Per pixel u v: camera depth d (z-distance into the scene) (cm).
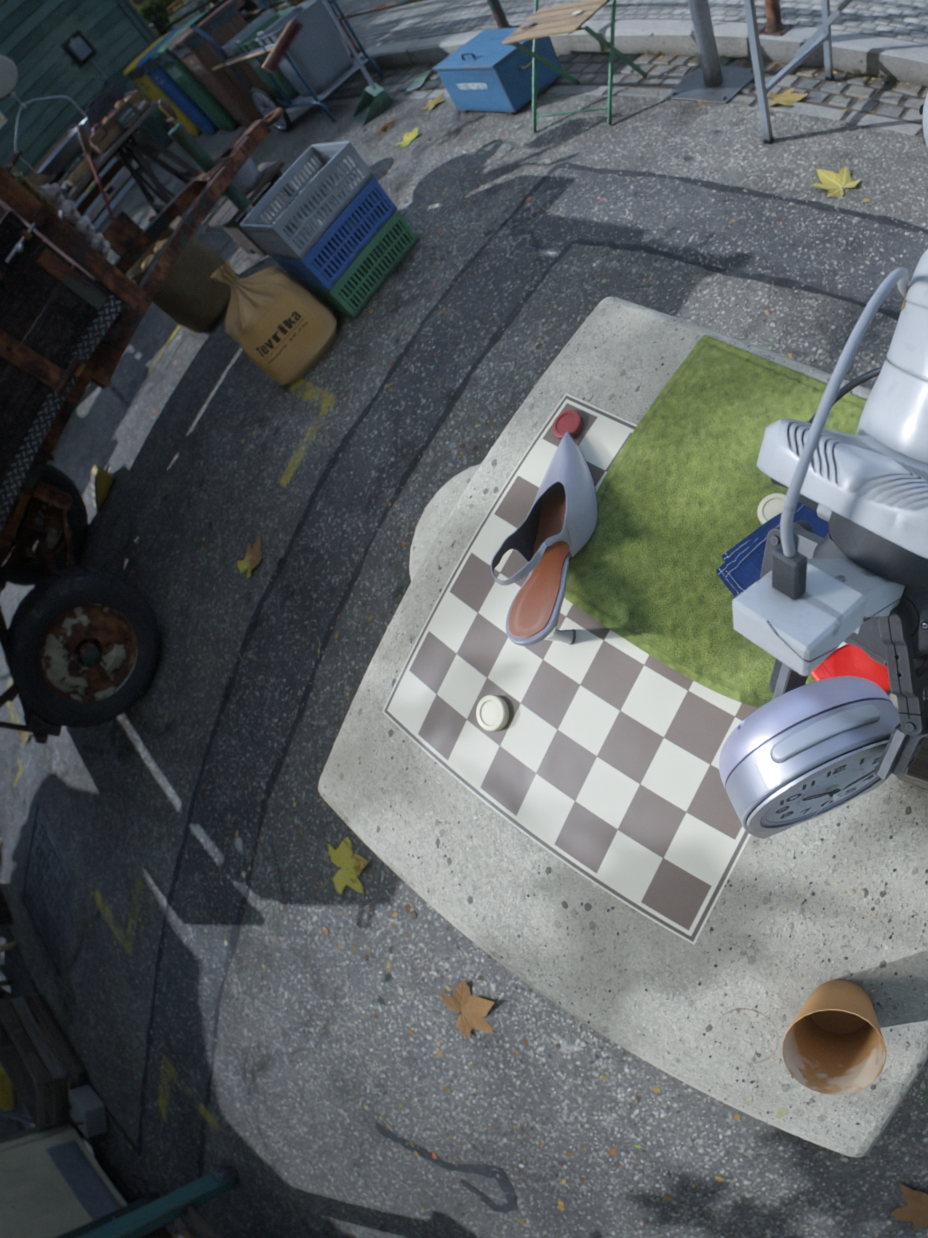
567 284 162.8
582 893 46.6
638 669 53.7
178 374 160.2
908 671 28.5
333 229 137.2
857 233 168.0
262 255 181.4
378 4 275.3
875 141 184.7
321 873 104.4
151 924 88.9
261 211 123.0
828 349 153.4
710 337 65.4
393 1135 80.9
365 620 127.6
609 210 174.0
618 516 58.2
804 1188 86.8
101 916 84.9
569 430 60.9
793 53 201.6
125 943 84.0
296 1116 77.0
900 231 168.5
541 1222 77.4
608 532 57.6
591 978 43.8
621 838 48.5
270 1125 73.7
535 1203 79.5
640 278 162.7
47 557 100.1
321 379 154.3
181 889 95.4
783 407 62.3
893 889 47.8
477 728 51.2
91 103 113.4
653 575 56.3
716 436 61.2
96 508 136.2
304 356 149.9
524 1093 90.9
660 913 46.4
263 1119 73.9
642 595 55.6
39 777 96.6
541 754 50.7
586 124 194.1
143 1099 63.2
